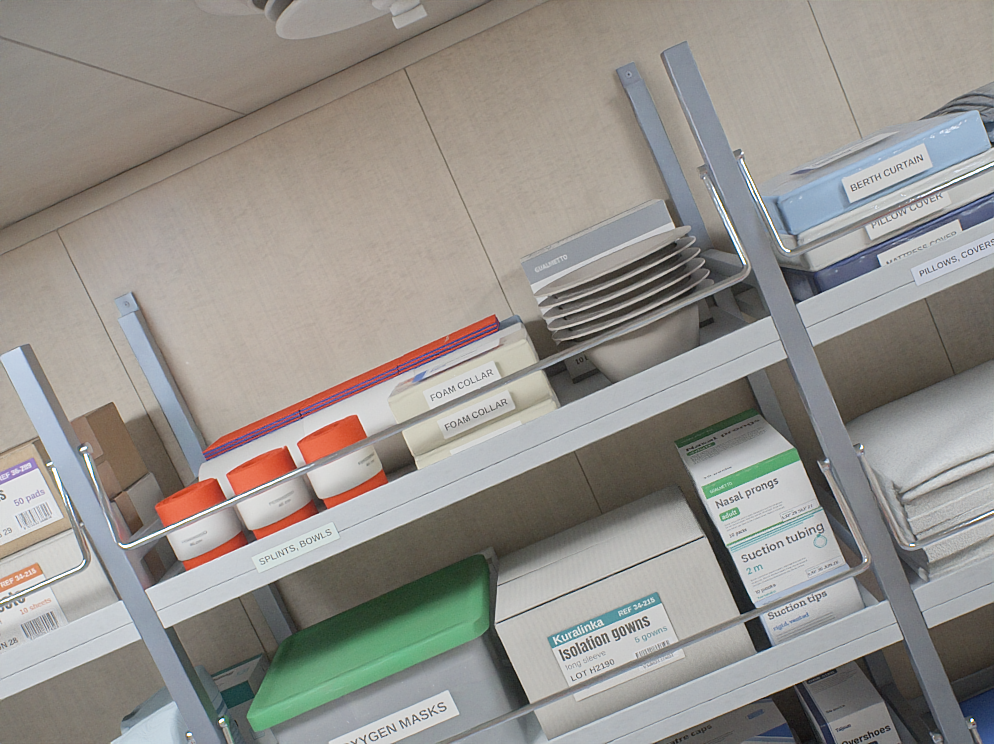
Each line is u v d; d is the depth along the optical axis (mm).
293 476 1333
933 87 1723
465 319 1780
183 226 1763
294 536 1369
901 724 1830
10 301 1782
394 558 1837
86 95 1189
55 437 1352
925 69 1719
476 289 1773
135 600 1380
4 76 997
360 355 1790
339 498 1411
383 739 1458
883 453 1514
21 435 1813
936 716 1398
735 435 1549
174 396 1763
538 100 1731
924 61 1718
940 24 1710
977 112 1331
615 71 1724
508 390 1372
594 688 1432
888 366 1785
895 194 1343
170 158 1742
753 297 1670
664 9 1710
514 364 1367
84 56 1046
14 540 1436
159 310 1782
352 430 1415
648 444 1806
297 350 1789
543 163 1744
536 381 1372
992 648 1850
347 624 1648
